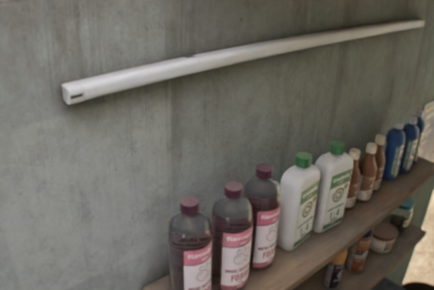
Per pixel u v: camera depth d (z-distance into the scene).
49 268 0.732
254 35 0.871
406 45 1.361
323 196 1.044
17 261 0.681
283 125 1.046
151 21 0.699
